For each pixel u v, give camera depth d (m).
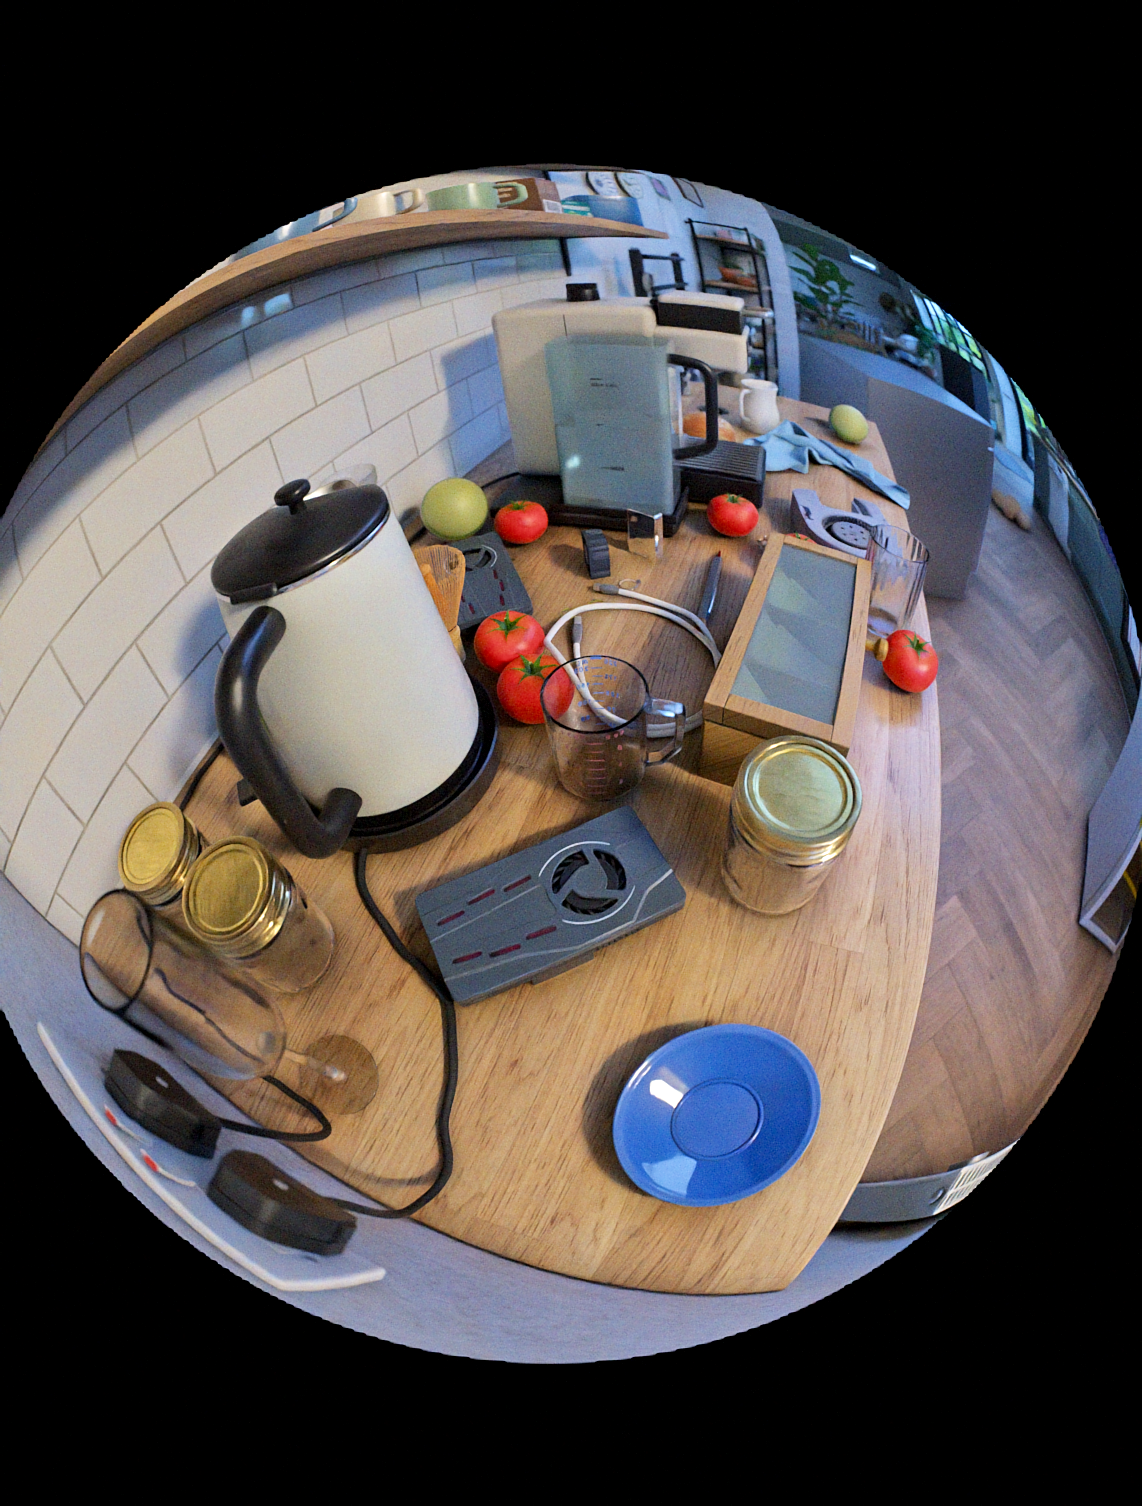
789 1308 0.113
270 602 0.282
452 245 0.519
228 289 0.182
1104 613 1.605
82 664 0.343
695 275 1.701
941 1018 1.022
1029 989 0.965
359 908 0.399
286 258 0.175
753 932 0.357
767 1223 0.229
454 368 0.681
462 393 0.723
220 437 0.400
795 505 0.616
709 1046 0.302
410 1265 0.169
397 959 0.373
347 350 0.491
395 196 0.227
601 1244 0.239
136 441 0.304
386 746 0.369
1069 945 0.977
